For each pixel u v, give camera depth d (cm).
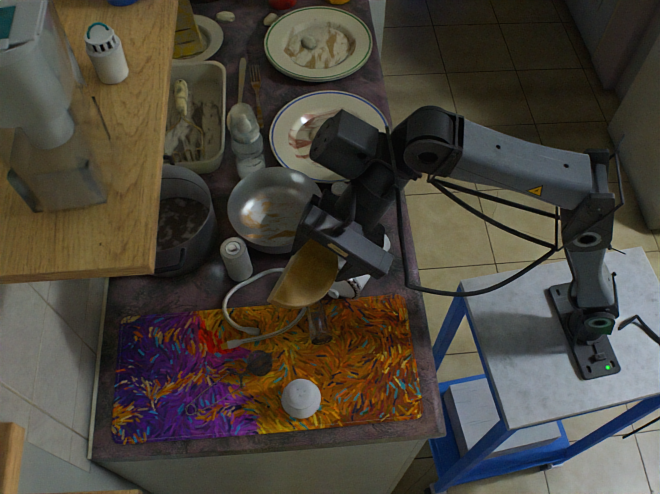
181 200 119.9
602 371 102.9
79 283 98.2
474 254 218.0
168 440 95.9
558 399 101.4
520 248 219.3
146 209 65.0
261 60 141.1
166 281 111.1
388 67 267.1
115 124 71.4
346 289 104.2
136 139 70.1
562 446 161.5
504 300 111.1
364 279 105.3
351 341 104.8
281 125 127.9
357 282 104.0
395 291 110.2
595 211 71.1
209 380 101.1
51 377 84.2
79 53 77.9
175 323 106.4
